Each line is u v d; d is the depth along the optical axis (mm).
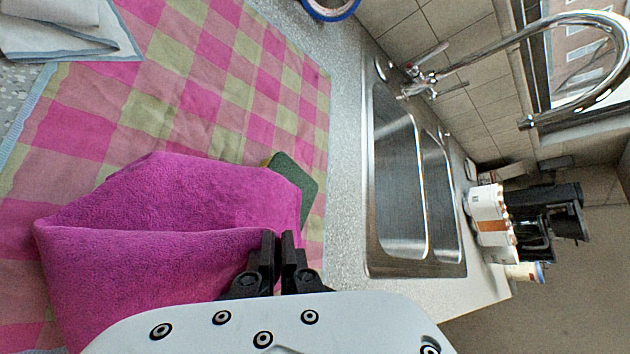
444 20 498
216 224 184
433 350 61
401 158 638
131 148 175
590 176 1252
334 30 428
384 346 61
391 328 67
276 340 60
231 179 199
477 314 2069
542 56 659
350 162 380
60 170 147
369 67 498
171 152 194
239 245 147
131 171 159
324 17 386
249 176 206
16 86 142
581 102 358
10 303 124
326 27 411
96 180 158
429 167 830
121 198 154
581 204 1056
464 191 884
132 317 66
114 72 177
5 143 134
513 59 592
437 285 530
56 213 138
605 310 1595
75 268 124
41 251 125
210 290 161
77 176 152
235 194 195
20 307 126
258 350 57
